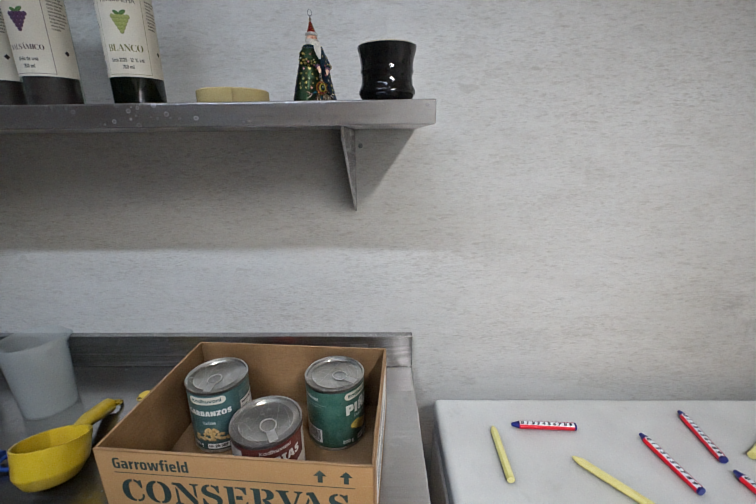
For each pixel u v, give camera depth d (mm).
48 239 799
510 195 753
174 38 681
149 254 804
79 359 859
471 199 757
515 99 700
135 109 462
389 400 741
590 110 703
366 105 456
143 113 463
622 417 743
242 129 585
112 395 766
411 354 839
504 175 741
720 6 650
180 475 470
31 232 795
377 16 665
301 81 502
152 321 852
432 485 826
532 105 703
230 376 631
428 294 819
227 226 783
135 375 830
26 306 846
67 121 468
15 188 767
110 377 825
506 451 666
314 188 756
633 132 713
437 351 861
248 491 468
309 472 450
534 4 655
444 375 879
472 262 796
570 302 819
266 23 671
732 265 787
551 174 739
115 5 521
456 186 750
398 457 609
